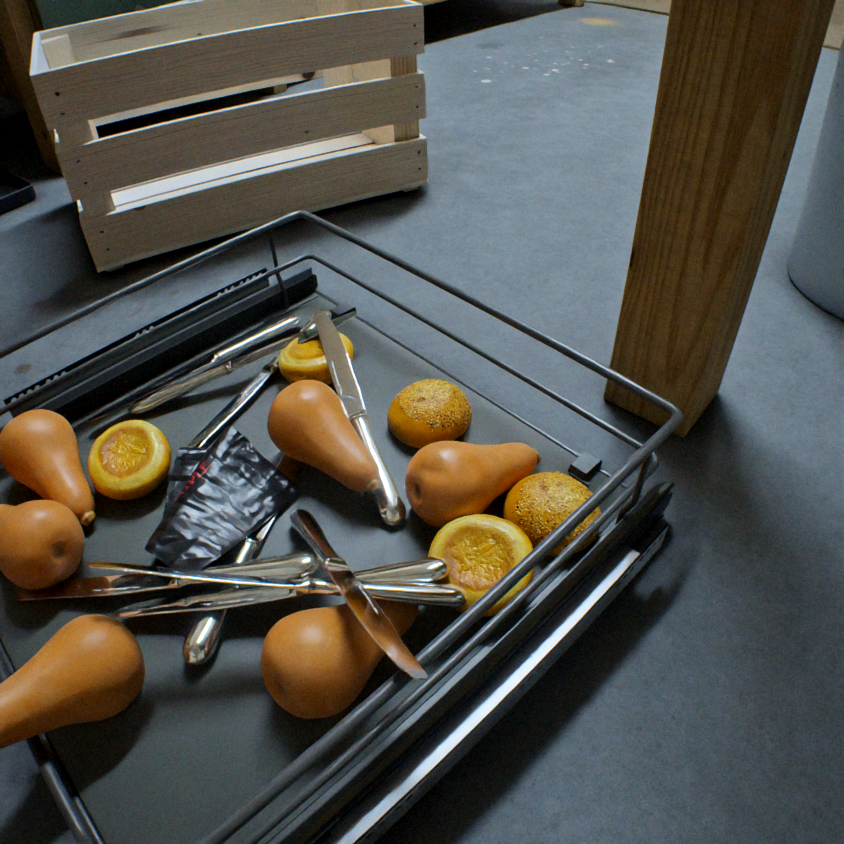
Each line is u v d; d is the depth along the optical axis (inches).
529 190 39.26
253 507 20.52
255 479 21.13
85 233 31.63
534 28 73.55
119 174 30.67
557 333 28.59
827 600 18.59
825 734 15.70
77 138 28.98
